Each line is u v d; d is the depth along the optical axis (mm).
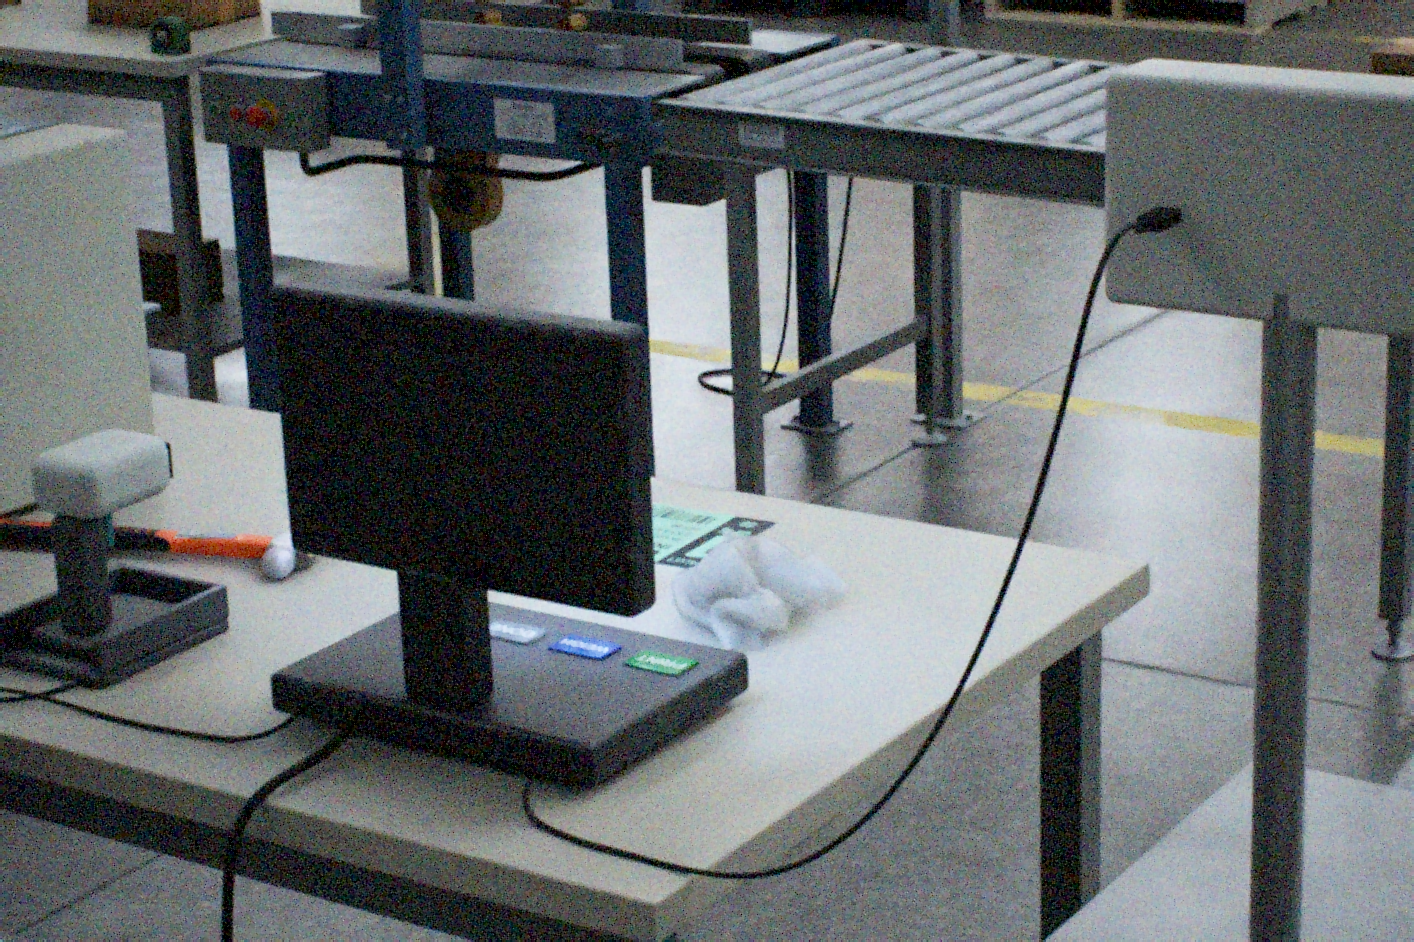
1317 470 5502
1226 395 5983
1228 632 4733
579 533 2094
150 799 2181
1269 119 1688
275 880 2187
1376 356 6213
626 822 2059
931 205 5587
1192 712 4426
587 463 2073
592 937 2027
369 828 2065
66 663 2356
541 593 2129
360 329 2156
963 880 3912
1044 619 2404
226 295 6244
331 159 8553
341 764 2174
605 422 2054
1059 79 5221
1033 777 4221
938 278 5650
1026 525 1750
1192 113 1713
